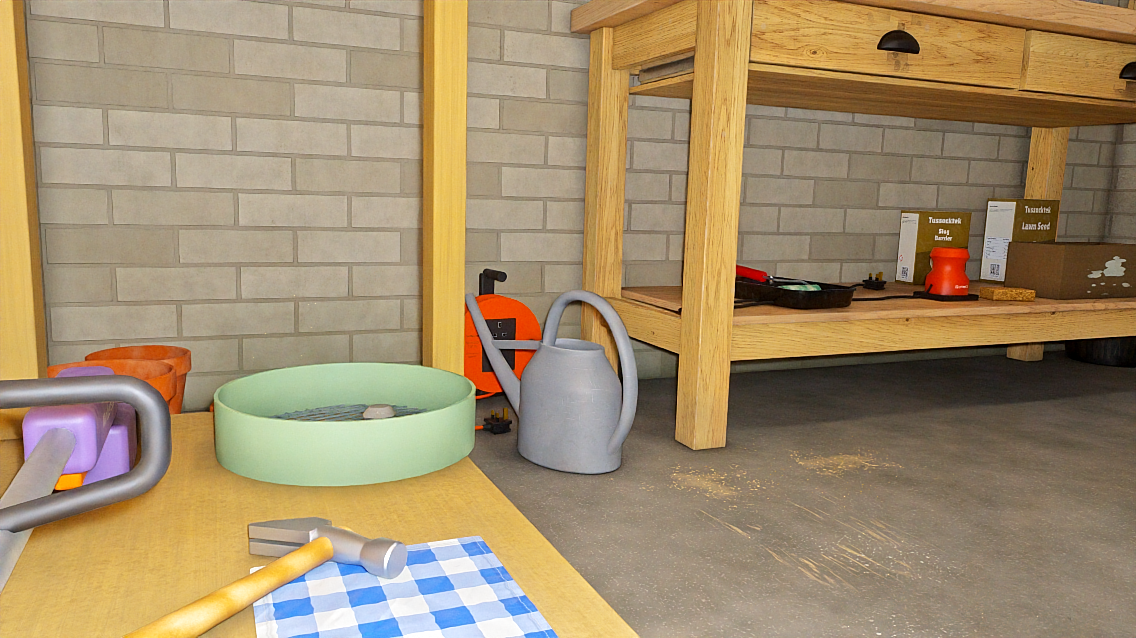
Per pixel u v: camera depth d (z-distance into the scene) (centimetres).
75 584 60.1
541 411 139.1
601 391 135.4
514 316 178.8
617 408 137.6
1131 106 188.3
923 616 93.3
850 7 152.3
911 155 234.1
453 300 111.1
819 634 88.7
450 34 105.7
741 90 144.5
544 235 193.8
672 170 204.7
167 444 47.9
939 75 163.1
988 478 141.3
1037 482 140.0
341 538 63.1
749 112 211.0
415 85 177.1
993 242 233.2
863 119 225.6
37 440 63.4
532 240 192.8
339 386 107.7
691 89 176.4
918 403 193.1
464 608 57.9
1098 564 108.5
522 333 180.3
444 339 111.4
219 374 170.1
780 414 179.4
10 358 92.0
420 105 178.1
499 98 184.7
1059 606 96.7
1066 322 190.2
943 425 174.4
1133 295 206.5
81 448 64.7
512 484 131.4
